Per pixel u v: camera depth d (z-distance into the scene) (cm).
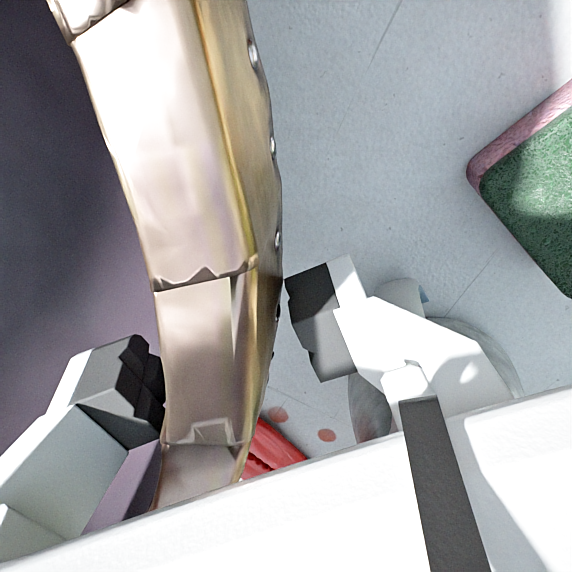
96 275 19.3
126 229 17.8
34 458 7.4
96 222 18.9
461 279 20.2
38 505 7.5
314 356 8.0
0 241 20.8
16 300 20.8
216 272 5.6
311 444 26.9
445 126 17.3
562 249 15.7
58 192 19.5
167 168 5.0
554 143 14.2
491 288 20.1
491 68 16.2
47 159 19.1
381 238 19.9
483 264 19.7
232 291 5.7
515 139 15.5
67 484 7.9
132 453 14.4
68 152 18.4
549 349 21.1
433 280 20.4
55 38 15.4
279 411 26.1
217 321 6.0
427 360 5.7
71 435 8.0
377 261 20.4
